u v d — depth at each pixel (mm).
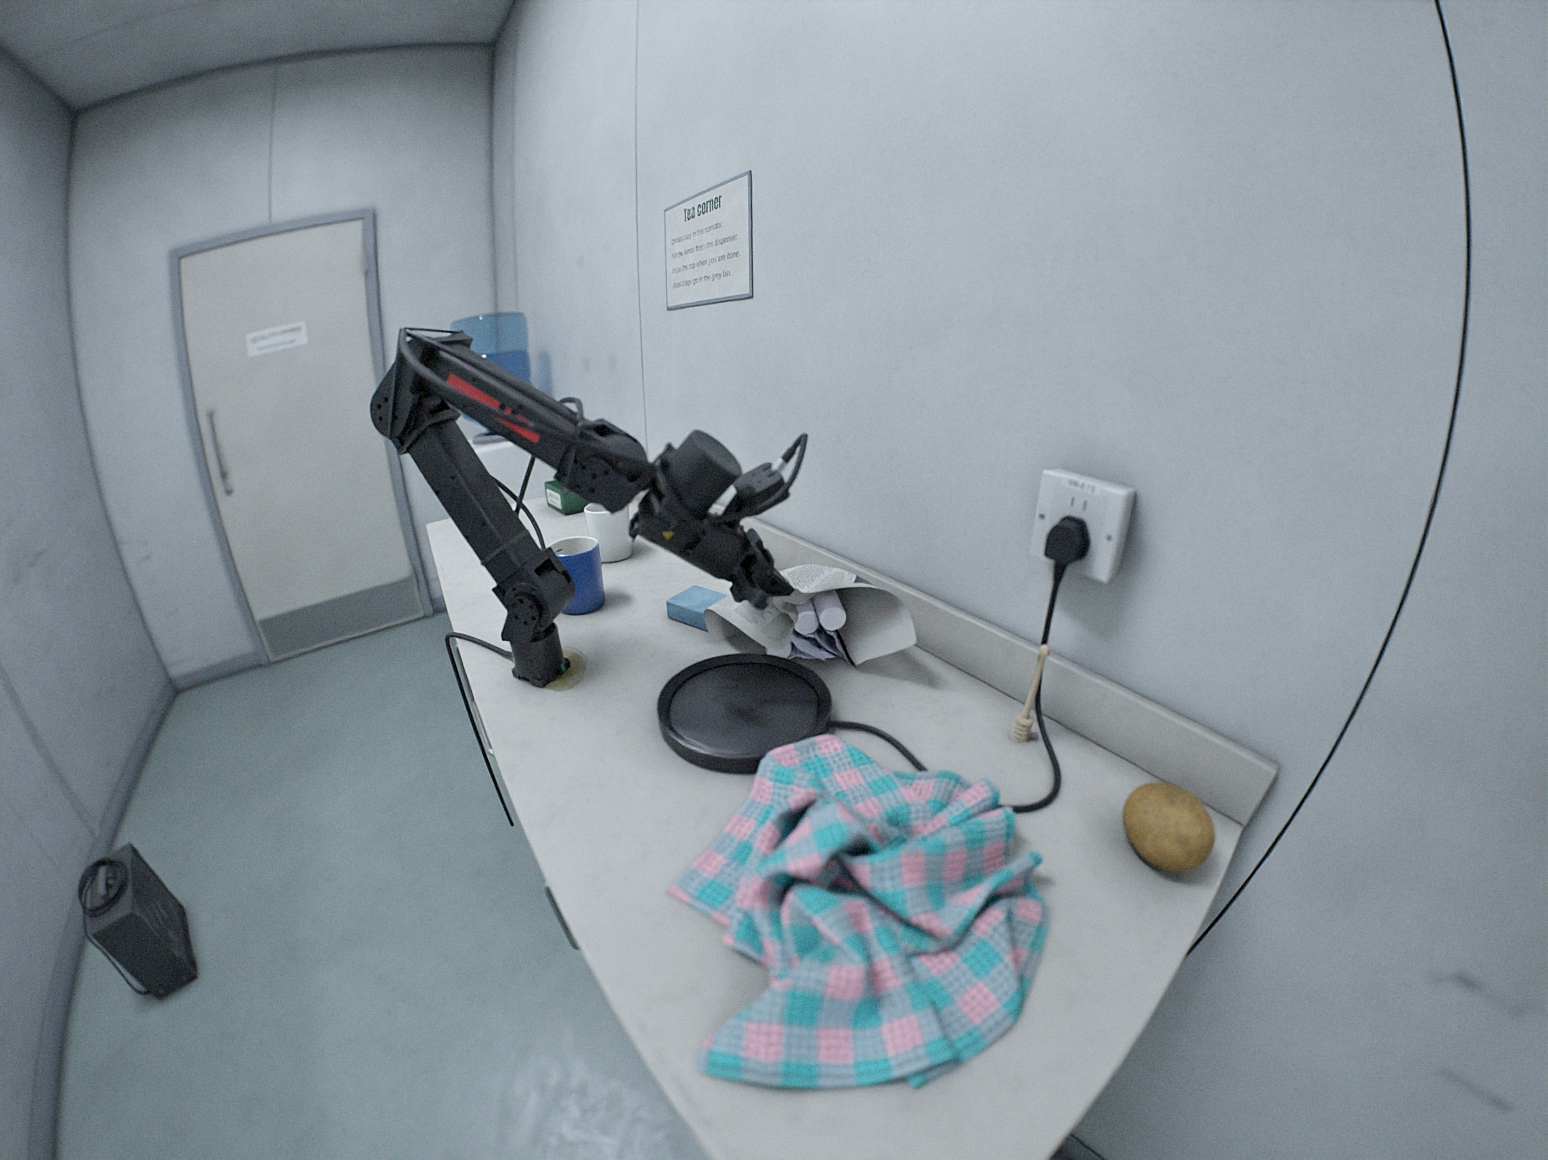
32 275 698
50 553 993
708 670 629
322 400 1985
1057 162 373
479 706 581
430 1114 681
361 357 2029
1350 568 277
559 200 1371
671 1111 774
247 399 1752
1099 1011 258
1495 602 171
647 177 943
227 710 1798
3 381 660
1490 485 163
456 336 500
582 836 422
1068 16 287
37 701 811
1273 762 351
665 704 564
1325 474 280
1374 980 241
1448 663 210
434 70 1631
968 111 417
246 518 1915
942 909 334
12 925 399
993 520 569
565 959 1084
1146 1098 478
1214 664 395
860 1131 214
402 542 2455
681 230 894
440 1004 921
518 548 563
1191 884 332
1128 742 470
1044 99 351
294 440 1961
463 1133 662
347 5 1034
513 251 1901
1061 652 535
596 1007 979
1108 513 424
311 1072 675
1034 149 384
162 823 1164
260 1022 732
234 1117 498
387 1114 652
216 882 1043
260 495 1931
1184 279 329
